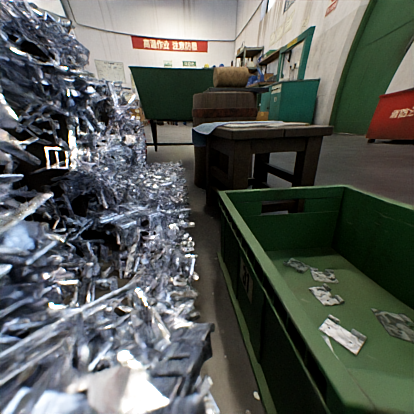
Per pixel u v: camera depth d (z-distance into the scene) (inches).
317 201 21.18
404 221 16.29
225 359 13.38
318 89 155.30
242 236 13.02
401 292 17.08
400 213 16.47
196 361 7.05
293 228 21.96
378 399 5.95
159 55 337.46
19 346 8.06
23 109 17.44
